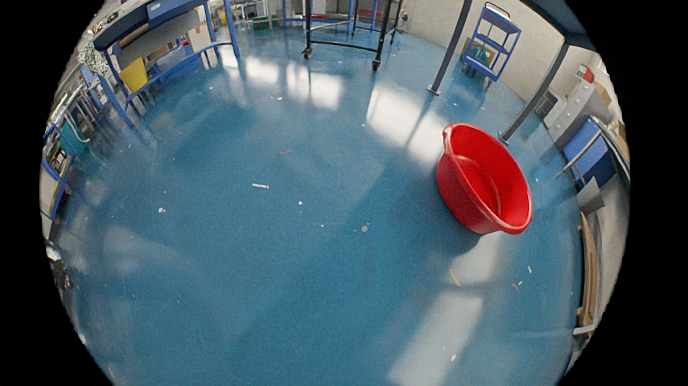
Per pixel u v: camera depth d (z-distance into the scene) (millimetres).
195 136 528
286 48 1124
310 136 536
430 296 309
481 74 1659
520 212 320
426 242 378
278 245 358
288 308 290
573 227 389
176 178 425
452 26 2009
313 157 491
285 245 360
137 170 430
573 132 674
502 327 230
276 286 312
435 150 548
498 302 277
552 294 226
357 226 393
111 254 232
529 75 1451
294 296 305
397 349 247
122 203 343
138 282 232
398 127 594
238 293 292
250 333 250
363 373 218
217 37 2303
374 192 443
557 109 981
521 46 1181
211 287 288
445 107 741
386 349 249
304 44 1199
